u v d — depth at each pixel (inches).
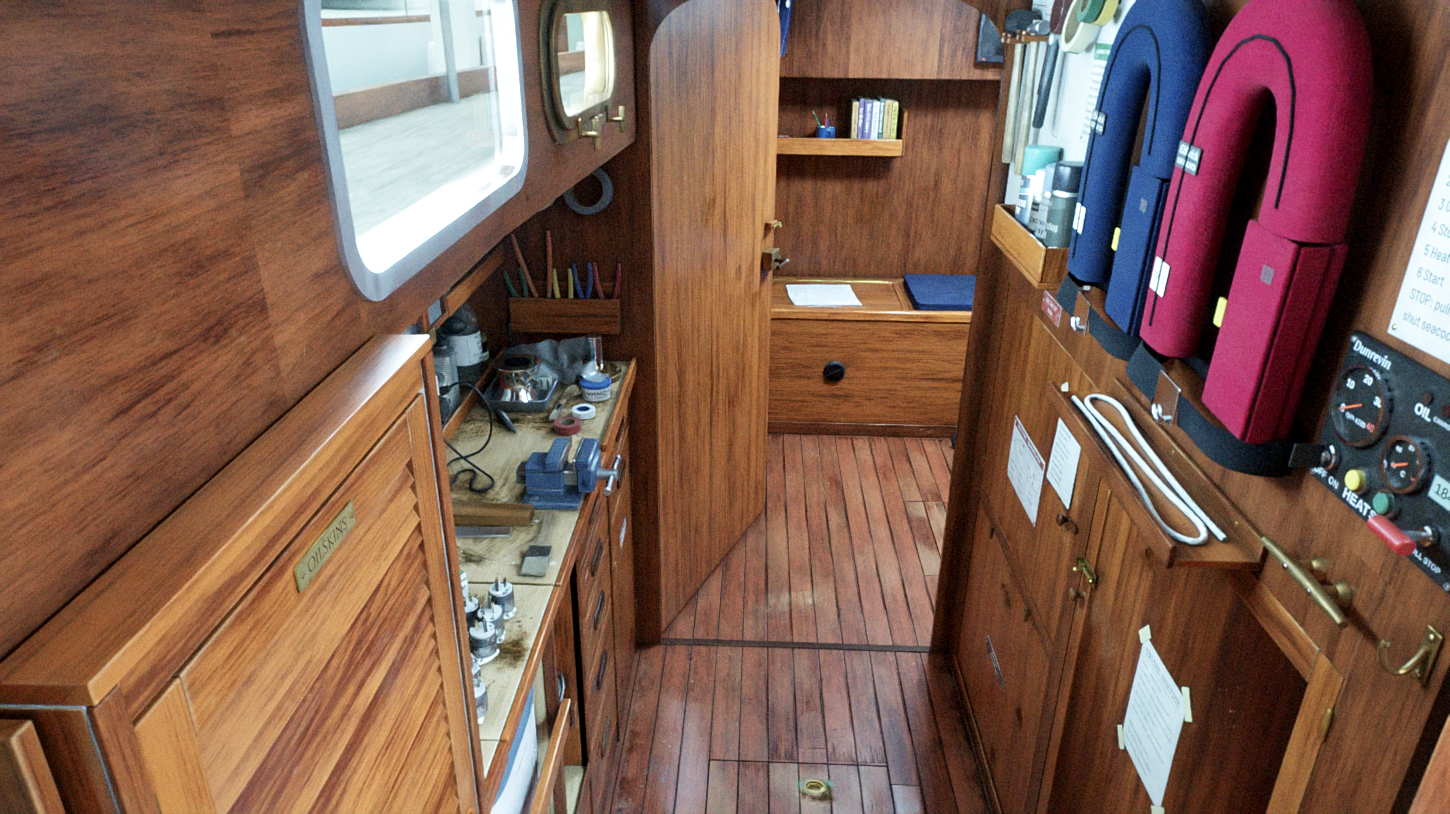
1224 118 41.94
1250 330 38.75
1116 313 53.01
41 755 17.56
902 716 99.31
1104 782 61.56
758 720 98.43
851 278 172.84
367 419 29.59
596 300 91.17
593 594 77.68
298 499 25.26
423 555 35.32
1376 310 35.68
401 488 33.05
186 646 20.50
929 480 147.19
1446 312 32.15
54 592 19.23
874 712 99.78
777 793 89.65
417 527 34.87
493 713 48.93
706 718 98.60
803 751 94.55
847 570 124.02
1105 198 57.04
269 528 23.81
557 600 58.48
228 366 25.17
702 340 106.35
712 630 112.05
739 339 116.77
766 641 110.06
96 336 20.21
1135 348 52.19
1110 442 53.11
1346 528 37.09
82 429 19.87
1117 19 60.85
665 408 100.55
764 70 108.91
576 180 66.18
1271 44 37.86
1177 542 44.12
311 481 25.97
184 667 20.61
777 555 127.07
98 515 20.41
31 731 17.30
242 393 25.88
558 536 64.66
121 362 21.00
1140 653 56.32
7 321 17.87
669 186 92.31
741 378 119.83
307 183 29.29
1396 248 34.71
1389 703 34.53
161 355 22.38
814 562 125.64
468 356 86.96
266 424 27.18
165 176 22.39
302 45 28.84
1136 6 51.62
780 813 87.51
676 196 94.07
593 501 70.84
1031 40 73.69
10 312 17.94
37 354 18.61
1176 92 46.73
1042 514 74.91
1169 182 49.09
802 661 107.13
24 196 18.22
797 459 153.15
